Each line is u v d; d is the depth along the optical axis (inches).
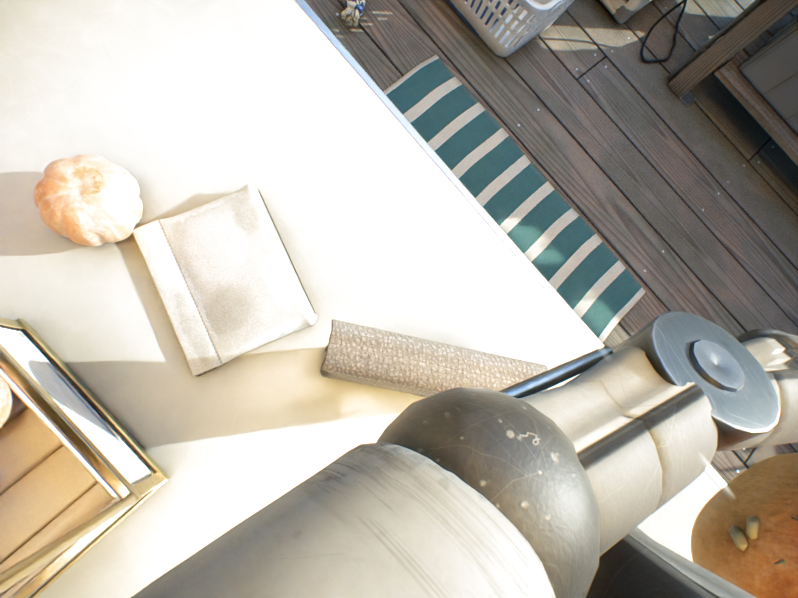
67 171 10.67
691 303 49.24
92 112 12.65
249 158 13.35
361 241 13.56
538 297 14.46
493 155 47.52
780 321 51.25
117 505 8.18
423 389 9.24
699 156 53.80
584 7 54.75
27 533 9.49
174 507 11.12
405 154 14.49
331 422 12.31
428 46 48.80
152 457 11.24
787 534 6.18
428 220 14.18
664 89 54.80
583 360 2.29
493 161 47.38
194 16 13.90
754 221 53.60
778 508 6.50
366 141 14.29
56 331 11.36
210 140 13.21
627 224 49.61
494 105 49.09
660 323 2.19
